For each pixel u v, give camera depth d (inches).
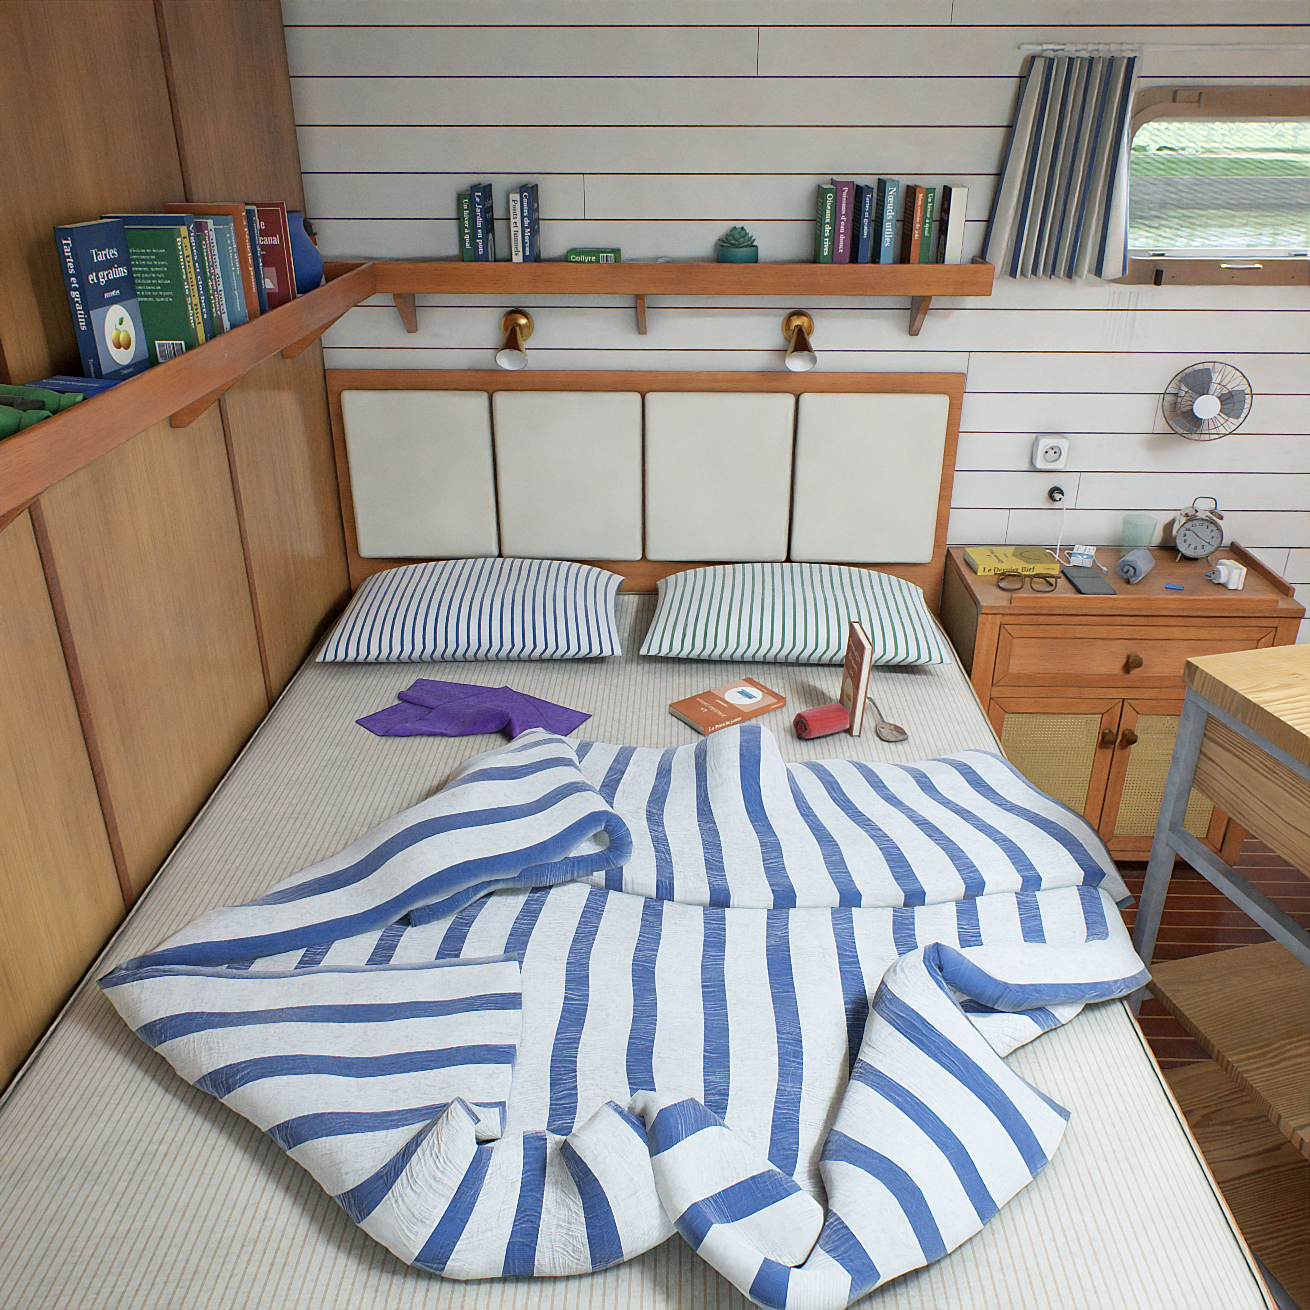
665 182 92.35
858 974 57.44
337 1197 45.26
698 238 94.10
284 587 90.00
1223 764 57.96
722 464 100.23
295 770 76.94
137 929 62.56
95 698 61.26
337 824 71.06
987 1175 46.30
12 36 53.09
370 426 99.59
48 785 56.82
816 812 68.65
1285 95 88.37
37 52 55.14
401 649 89.34
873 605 90.55
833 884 62.32
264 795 74.25
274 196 86.86
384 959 58.16
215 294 62.67
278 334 69.00
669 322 97.02
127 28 63.91
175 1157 48.43
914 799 70.04
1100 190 88.14
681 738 80.62
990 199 92.27
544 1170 45.61
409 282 90.40
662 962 58.04
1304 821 53.18
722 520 102.41
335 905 60.36
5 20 52.54
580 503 102.07
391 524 103.37
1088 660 94.88
